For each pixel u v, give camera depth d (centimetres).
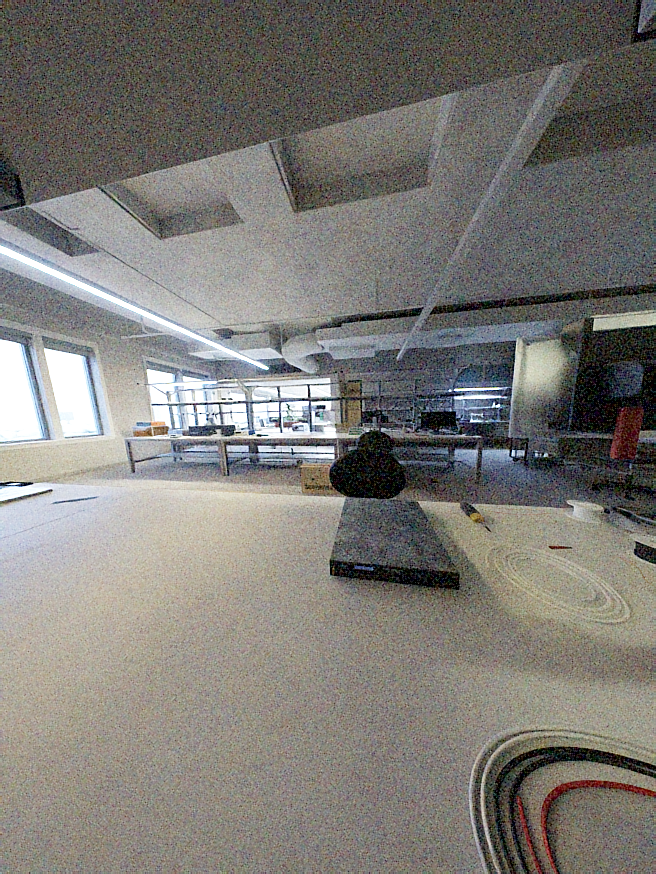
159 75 16.6
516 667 27.0
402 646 29.7
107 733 22.1
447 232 216.9
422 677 26.2
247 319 402.1
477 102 126.0
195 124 19.4
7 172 22.3
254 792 18.4
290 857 15.7
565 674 26.1
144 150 21.2
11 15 14.0
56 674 27.3
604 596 36.9
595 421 15.9
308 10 14.0
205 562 47.7
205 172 175.2
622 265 273.5
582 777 18.8
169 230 215.0
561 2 14.0
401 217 199.3
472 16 14.4
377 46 15.5
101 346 402.0
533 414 18.7
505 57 16.1
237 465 408.6
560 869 15.1
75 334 366.2
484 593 38.0
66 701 24.7
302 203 190.4
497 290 324.1
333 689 25.2
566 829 16.5
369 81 17.1
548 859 15.4
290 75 16.7
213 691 25.3
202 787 18.7
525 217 202.2
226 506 77.3
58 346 353.8
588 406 15.9
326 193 185.9
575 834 16.3
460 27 14.8
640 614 33.5
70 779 19.3
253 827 16.9
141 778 19.3
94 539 57.9
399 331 388.5
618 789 18.2
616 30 15.0
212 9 13.9
